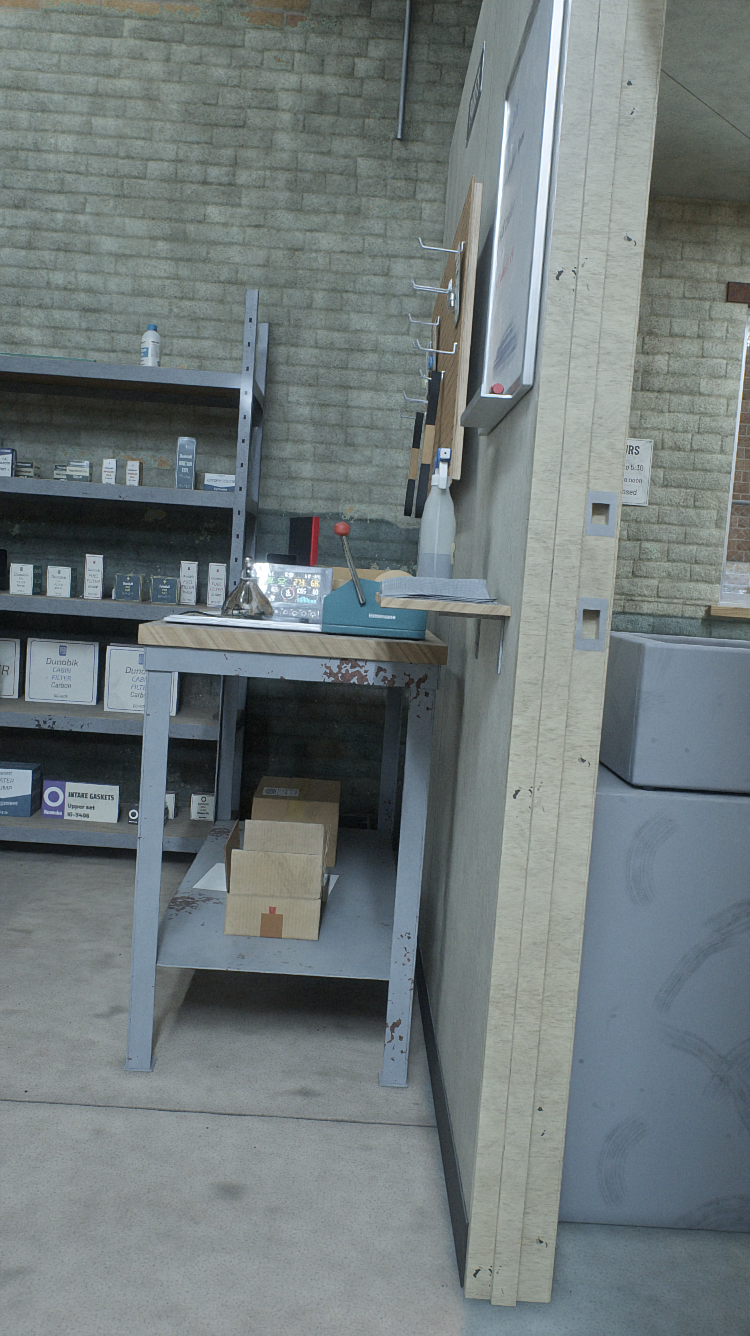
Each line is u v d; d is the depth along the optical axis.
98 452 3.868
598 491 1.438
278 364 3.854
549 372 1.424
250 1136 1.929
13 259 3.806
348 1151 1.902
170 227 3.803
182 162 3.789
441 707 2.579
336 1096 2.098
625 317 1.420
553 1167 1.519
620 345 1.423
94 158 3.780
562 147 1.400
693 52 2.797
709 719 1.712
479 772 1.777
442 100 3.780
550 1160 1.518
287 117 3.777
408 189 3.803
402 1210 1.736
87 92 3.760
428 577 1.722
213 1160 1.843
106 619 3.919
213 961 2.172
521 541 1.493
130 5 3.738
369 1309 1.496
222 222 3.806
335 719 3.963
